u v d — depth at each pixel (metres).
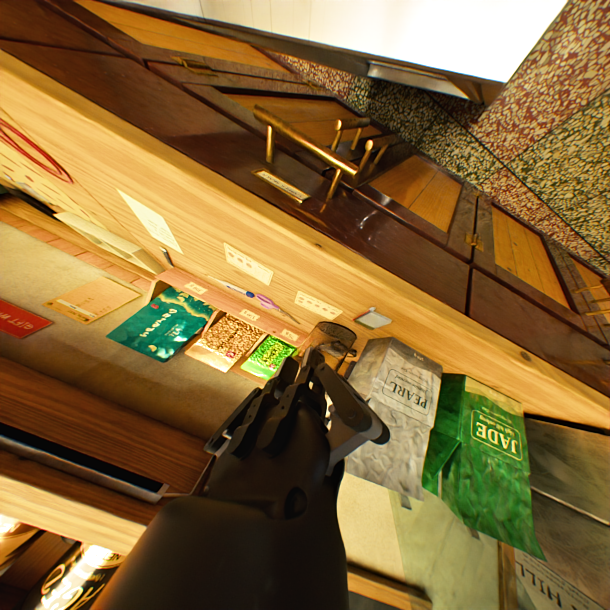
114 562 0.185
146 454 0.283
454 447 0.209
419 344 0.239
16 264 0.429
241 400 0.454
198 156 0.164
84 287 0.450
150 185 0.178
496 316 0.211
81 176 0.221
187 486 0.261
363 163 0.260
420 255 0.217
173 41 0.286
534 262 0.386
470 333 0.176
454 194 0.423
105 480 0.212
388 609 0.364
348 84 0.493
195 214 0.190
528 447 0.259
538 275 0.355
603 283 0.329
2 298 0.394
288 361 0.172
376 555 0.404
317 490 0.056
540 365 0.190
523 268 0.344
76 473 0.207
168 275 0.395
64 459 0.210
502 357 0.184
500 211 0.500
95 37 0.213
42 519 0.174
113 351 0.415
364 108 0.520
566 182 0.484
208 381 0.449
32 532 0.182
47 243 0.468
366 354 0.268
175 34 0.302
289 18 0.095
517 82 0.391
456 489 0.184
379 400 0.201
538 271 0.367
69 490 0.191
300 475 0.060
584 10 0.310
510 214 0.497
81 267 0.471
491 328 0.196
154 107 0.176
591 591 0.166
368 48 0.093
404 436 0.199
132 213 0.255
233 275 0.305
